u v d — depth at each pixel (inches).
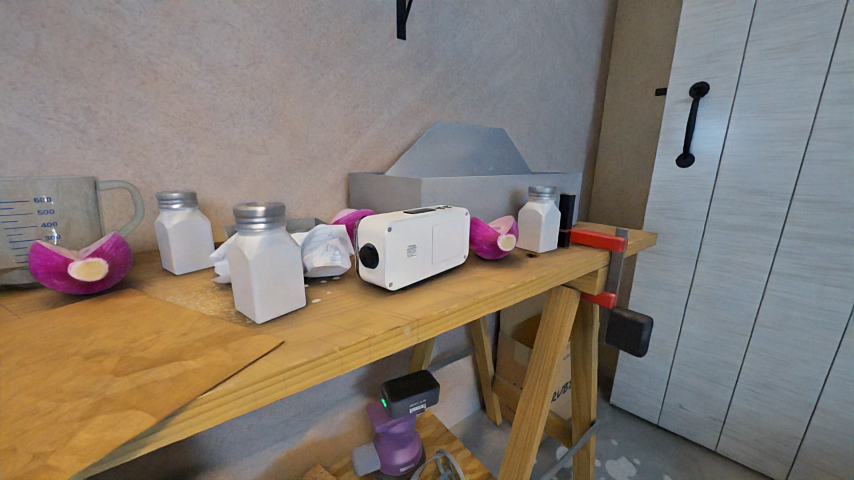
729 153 31.66
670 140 34.75
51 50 15.06
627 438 39.20
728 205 32.38
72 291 11.31
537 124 38.83
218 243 19.71
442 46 28.34
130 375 7.44
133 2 16.38
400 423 23.83
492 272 14.80
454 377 39.17
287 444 27.13
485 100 32.82
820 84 26.92
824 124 27.15
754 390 33.39
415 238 12.48
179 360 8.02
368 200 21.00
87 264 10.86
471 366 40.83
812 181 28.19
